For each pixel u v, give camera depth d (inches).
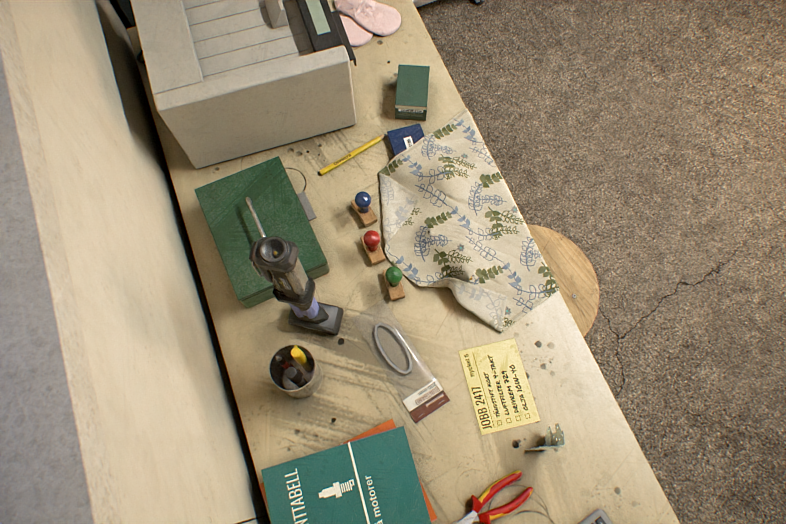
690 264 75.15
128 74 48.36
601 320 72.62
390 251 44.15
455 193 44.95
